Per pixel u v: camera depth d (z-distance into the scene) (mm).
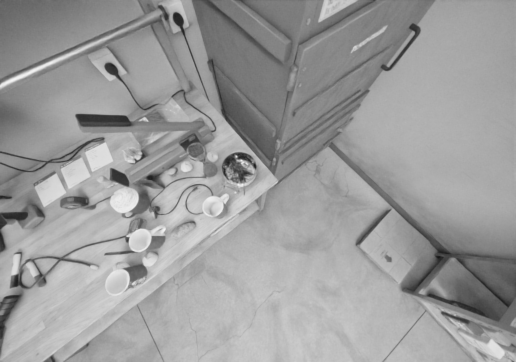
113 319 1146
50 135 752
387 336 1272
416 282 1381
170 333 1296
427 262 1426
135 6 615
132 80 786
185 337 1287
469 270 1328
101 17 585
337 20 426
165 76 863
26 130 689
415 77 891
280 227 1532
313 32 406
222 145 801
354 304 1339
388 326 1291
